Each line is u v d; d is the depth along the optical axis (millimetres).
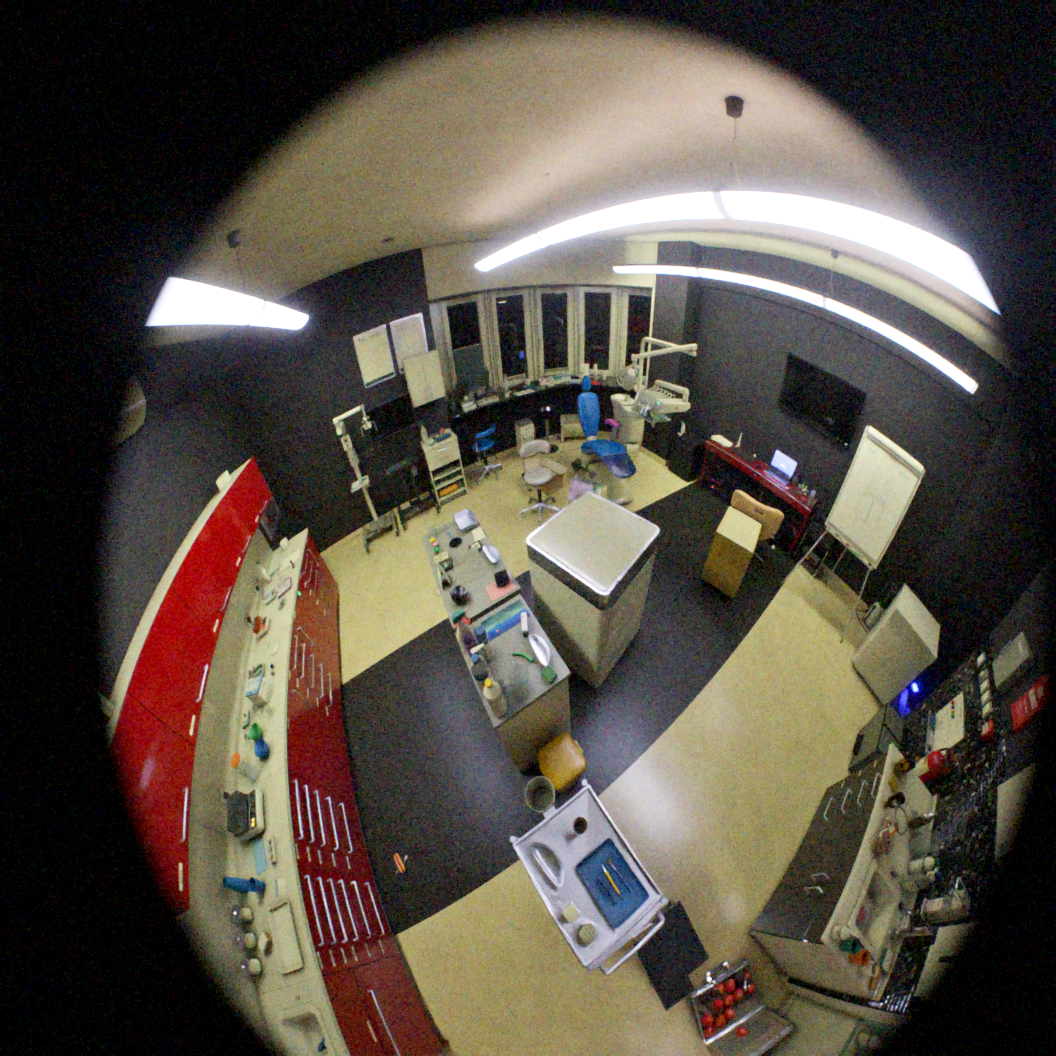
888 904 596
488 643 1493
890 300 1176
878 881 689
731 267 2451
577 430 5260
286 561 2114
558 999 1075
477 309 3430
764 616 2821
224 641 1189
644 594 2360
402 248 2012
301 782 1145
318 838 1054
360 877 1219
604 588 1690
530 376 4595
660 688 2393
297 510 2924
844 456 2467
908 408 1552
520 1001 1056
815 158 389
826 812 1399
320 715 1683
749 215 595
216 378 1220
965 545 1270
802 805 1670
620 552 1875
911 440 1648
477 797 1870
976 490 1029
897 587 2286
